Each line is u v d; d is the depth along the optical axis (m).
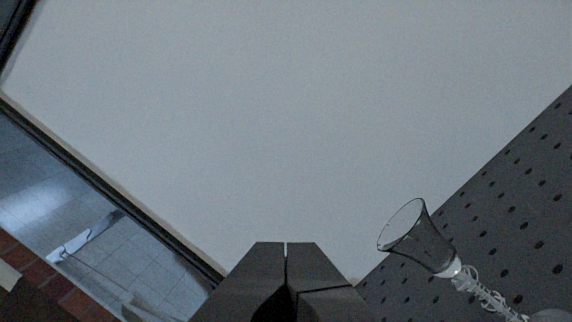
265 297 0.108
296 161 0.813
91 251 1.803
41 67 0.851
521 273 0.480
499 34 0.692
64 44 0.829
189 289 2.004
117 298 1.645
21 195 1.789
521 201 0.579
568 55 0.683
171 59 0.799
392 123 0.761
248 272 0.117
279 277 0.116
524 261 0.490
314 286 0.112
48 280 1.371
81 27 0.813
